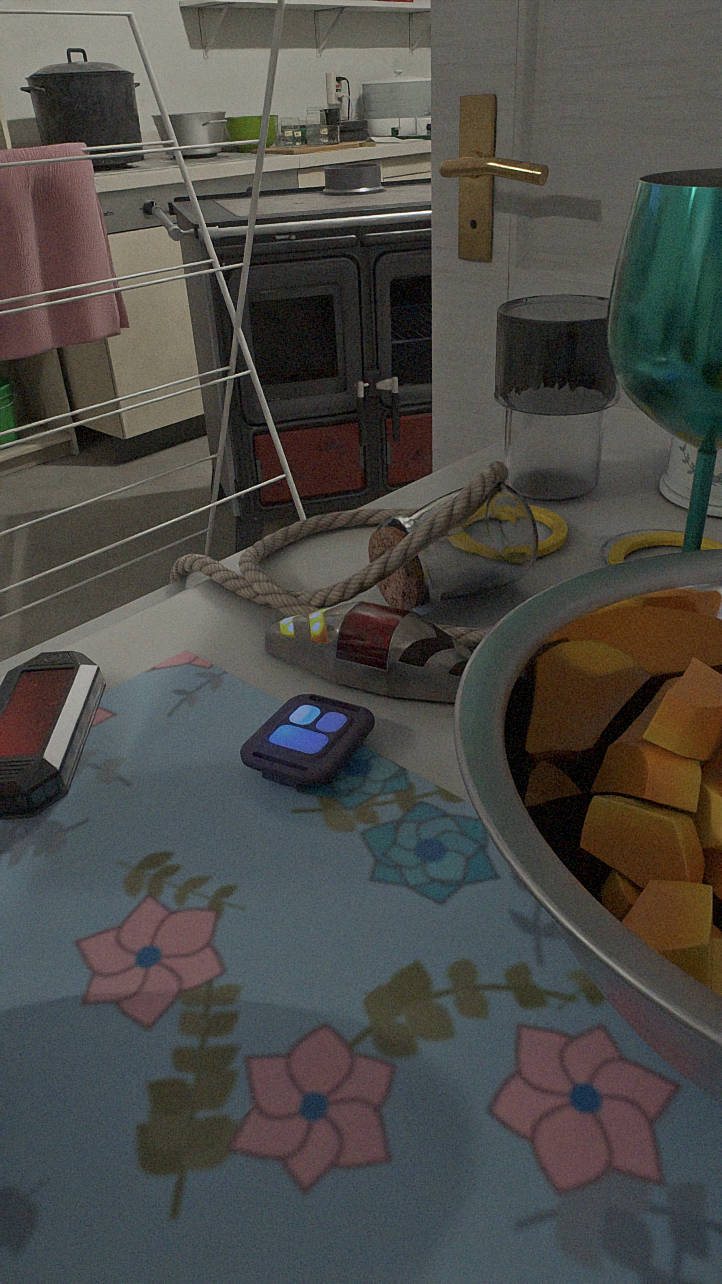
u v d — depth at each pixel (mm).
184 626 476
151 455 3228
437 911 301
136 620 484
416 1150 234
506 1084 248
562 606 301
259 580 473
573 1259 211
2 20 2906
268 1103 246
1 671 478
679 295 316
